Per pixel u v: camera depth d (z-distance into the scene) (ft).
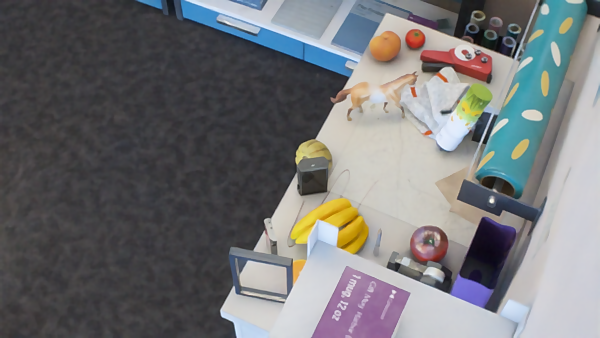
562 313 2.766
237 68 11.121
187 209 10.004
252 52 11.266
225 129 10.607
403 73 7.357
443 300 3.987
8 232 9.826
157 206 10.023
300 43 10.823
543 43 6.035
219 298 9.411
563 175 4.877
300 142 10.508
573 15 6.216
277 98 10.863
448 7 10.957
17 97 10.880
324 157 6.376
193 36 11.416
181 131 10.590
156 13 11.644
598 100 4.471
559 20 6.150
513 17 10.643
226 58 11.211
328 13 10.878
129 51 11.280
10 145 10.480
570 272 2.976
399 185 6.754
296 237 6.447
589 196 3.294
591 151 3.859
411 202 6.672
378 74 7.349
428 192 6.721
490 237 6.057
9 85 10.987
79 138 10.534
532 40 6.145
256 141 10.513
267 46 11.212
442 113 6.966
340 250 4.124
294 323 3.925
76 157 10.384
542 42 6.045
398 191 6.725
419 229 6.304
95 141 10.510
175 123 10.654
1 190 10.131
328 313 3.561
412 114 7.043
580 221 3.269
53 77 11.052
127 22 11.558
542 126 5.734
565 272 3.111
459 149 6.938
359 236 6.368
